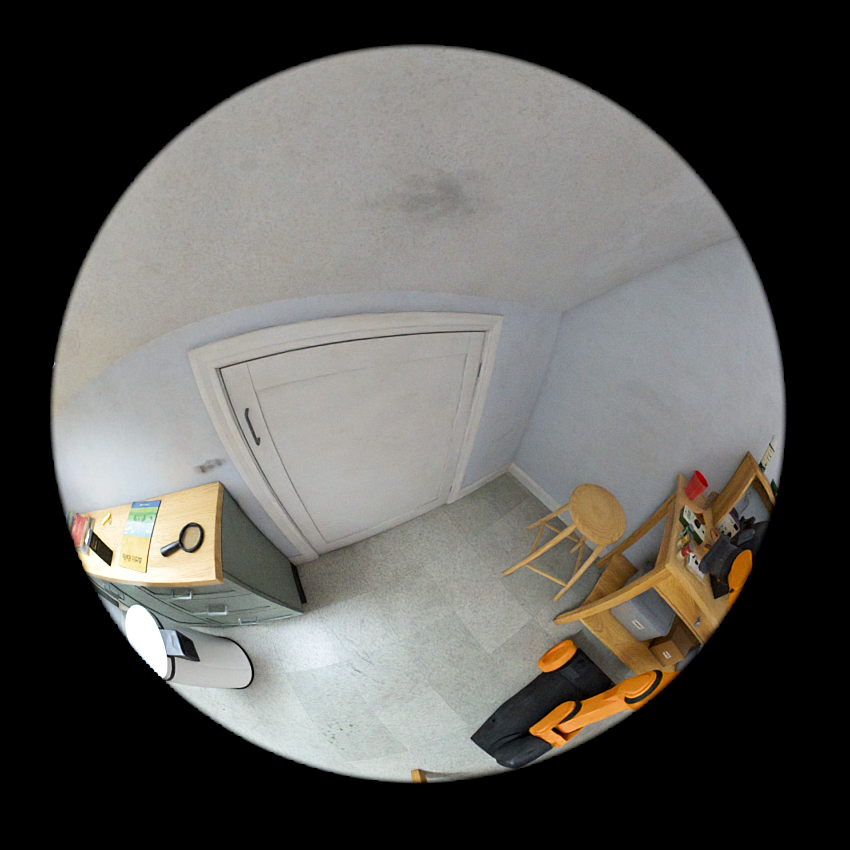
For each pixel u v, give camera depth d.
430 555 1.056
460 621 0.742
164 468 0.356
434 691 0.422
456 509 1.322
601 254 0.415
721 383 0.273
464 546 1.106
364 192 0.209
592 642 0.470
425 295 0.570
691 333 0.378
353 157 0.141
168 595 0.191
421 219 0.295
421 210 0.273
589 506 0.680
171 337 0.266
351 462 0.768
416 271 0.459
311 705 0.256
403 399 0.742
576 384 1.014
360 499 0.905
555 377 1.125
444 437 0.975
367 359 0.591
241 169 0.084
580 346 0.935
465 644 0.635
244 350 0.392
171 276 0.155
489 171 0.191
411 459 0.936
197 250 0.155
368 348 0.575
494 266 0.491
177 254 0.130
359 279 0.430
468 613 0.776
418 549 1.084
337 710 0.270
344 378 0.592
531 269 0.520
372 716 0.274
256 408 0.484
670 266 0.351
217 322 0.329
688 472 0.464
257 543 0.584
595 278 0.581
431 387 0.779
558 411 1.156
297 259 0.300
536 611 0.736
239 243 0.199
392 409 0.740
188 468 0.415
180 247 0.125
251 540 0.547
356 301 0.487
